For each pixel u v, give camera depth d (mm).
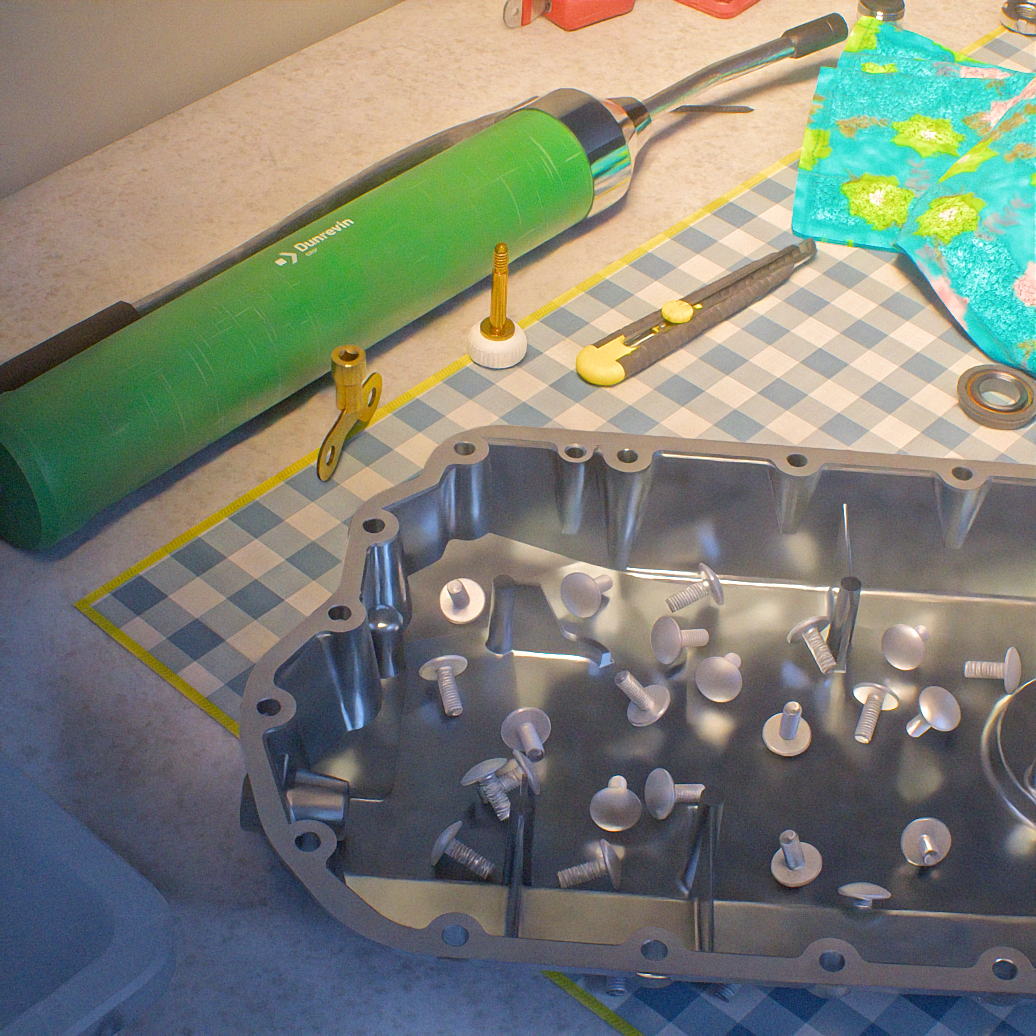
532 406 846
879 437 842
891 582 771
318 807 662
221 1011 636
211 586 766
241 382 795
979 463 761
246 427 831
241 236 922
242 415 805
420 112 1000
